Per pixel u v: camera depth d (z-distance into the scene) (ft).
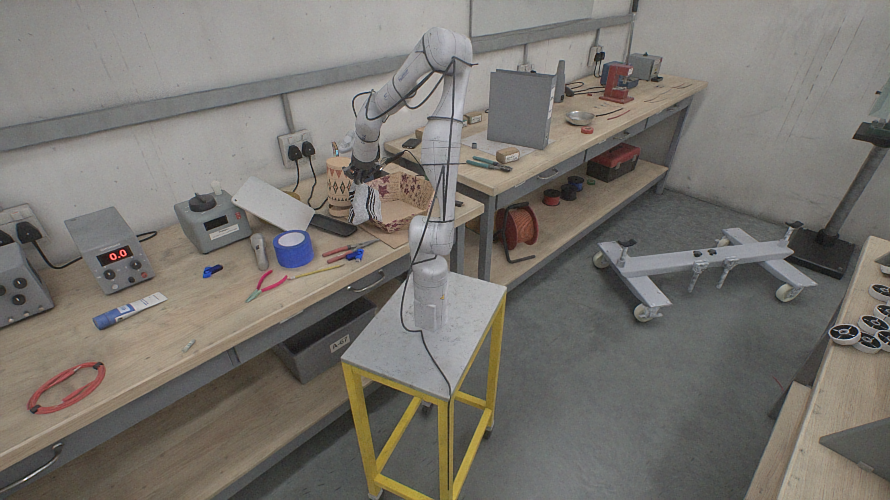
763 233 10.137
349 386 3.828
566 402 6.326
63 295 4.044
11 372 3.305
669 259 8.149
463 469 4.824
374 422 6.051
